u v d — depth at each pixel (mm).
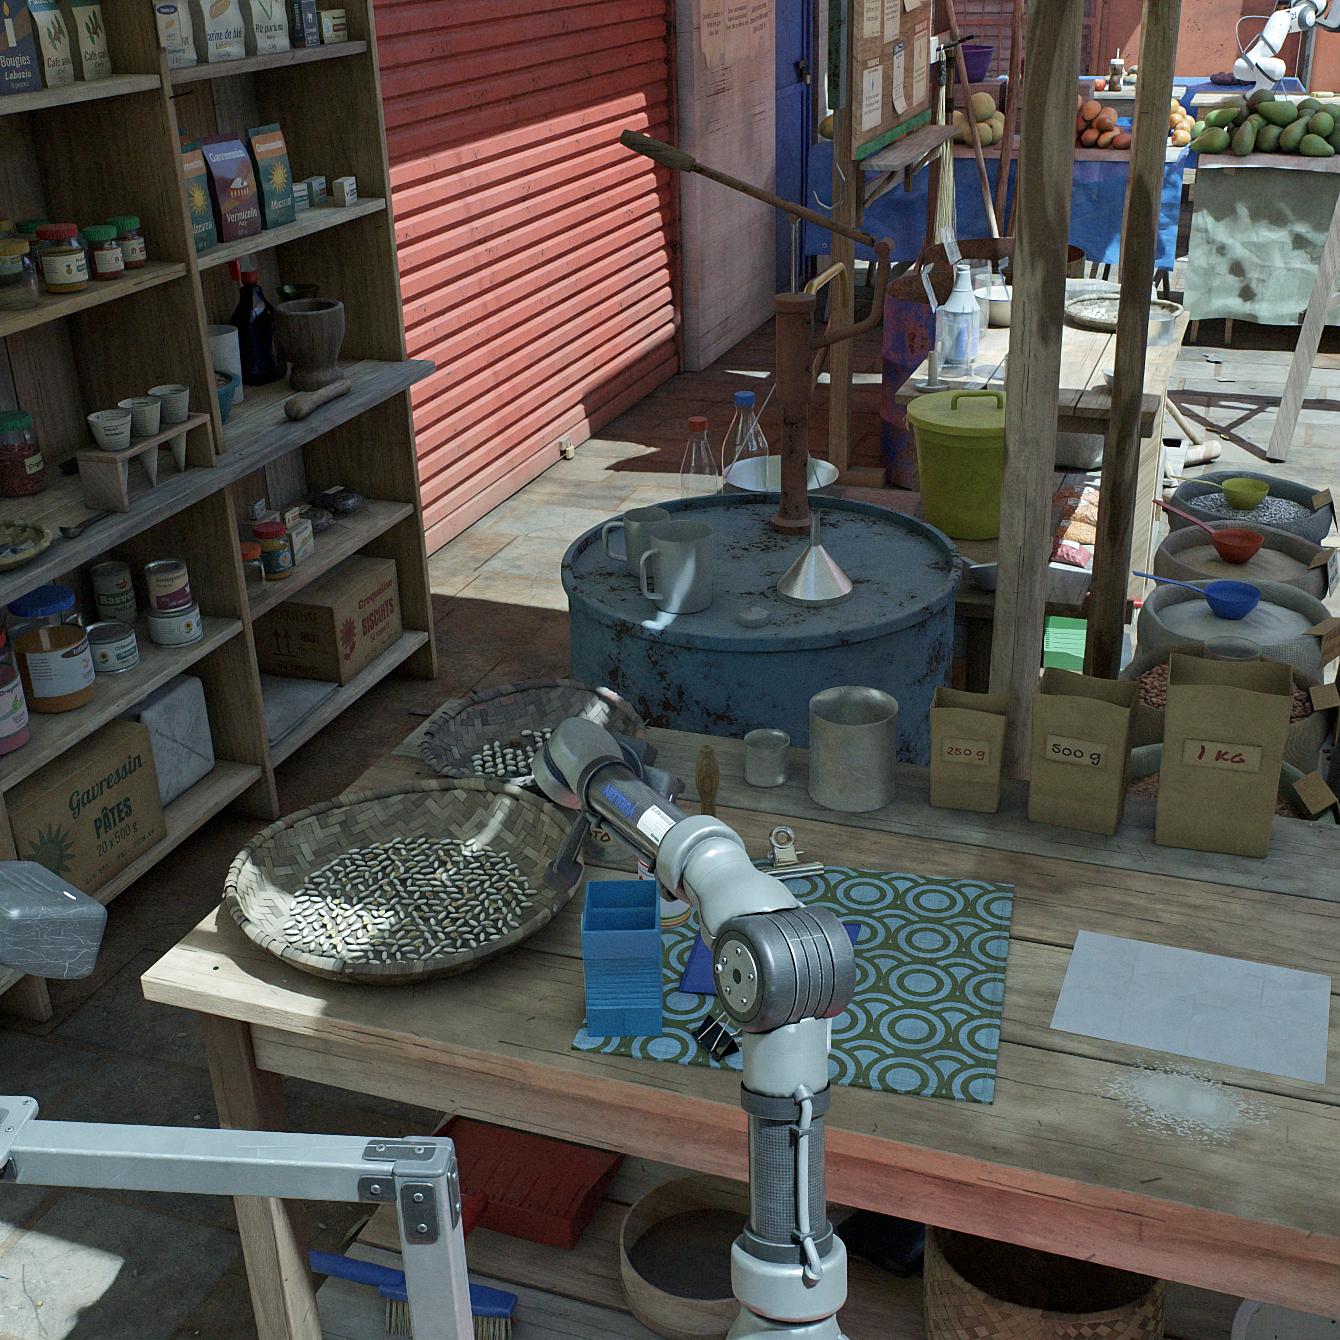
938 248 5849
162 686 3250
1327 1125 1382
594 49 5508
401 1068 1599
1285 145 6446
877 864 1771
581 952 1636
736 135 6719
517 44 4998
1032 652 1917
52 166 2972
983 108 6874
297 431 3235
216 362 3362
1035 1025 1513
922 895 1708
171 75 2860
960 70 5910
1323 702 2241
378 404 3787
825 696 1911
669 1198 2048
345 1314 1943
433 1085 1594
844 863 1775
